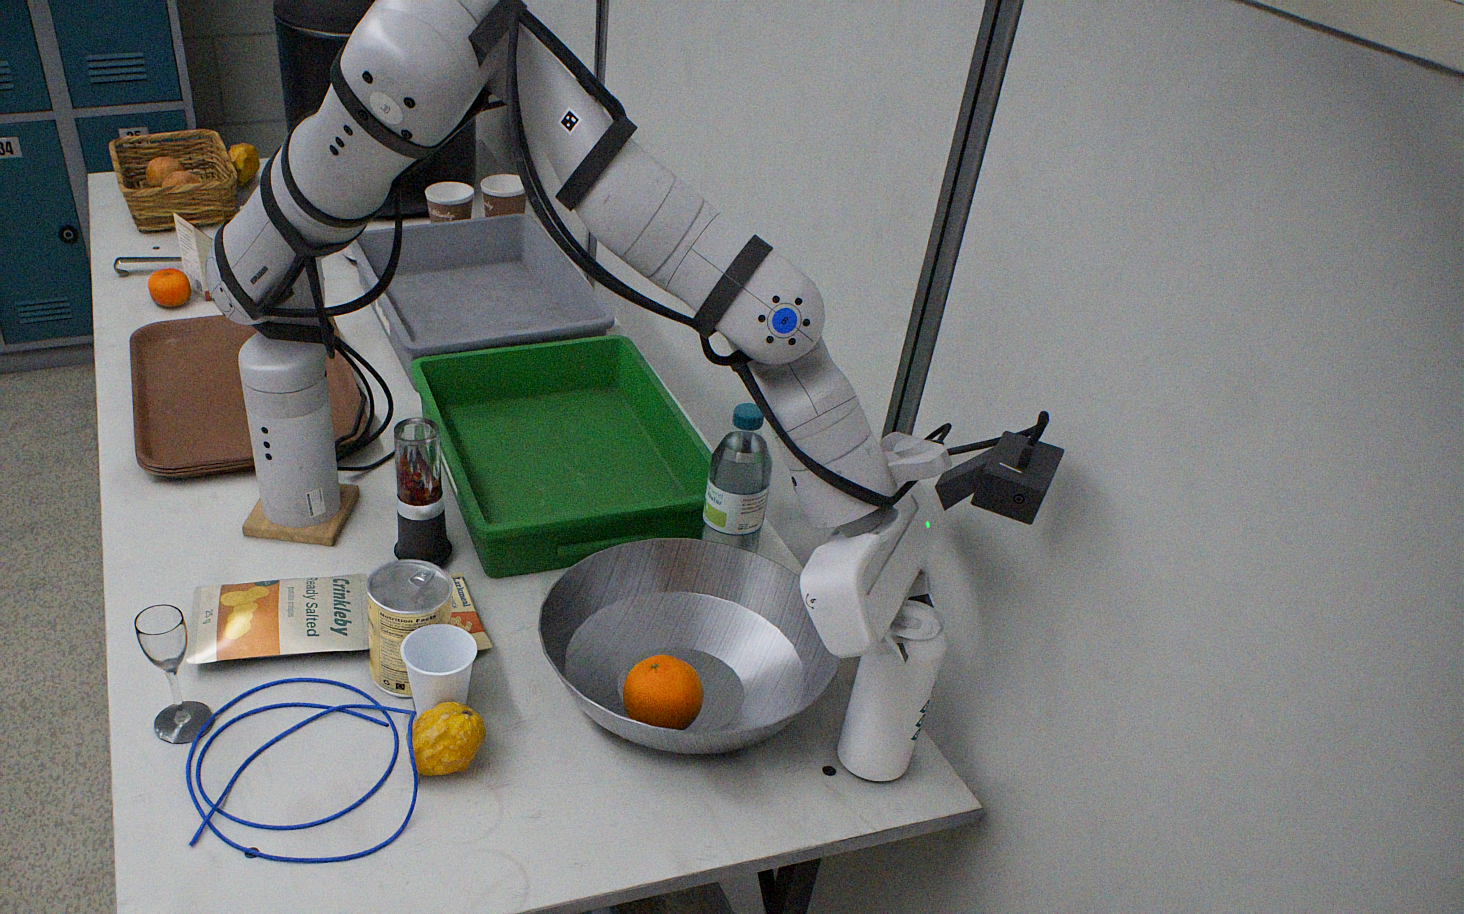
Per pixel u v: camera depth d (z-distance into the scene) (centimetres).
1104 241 85.8
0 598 251.4
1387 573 69.1
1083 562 93.8
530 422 157.8
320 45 189.4
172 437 152.3
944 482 91.8
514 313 181.5
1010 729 106.9
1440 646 66.7
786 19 122.8
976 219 99.1
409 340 159.4
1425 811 69.4
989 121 95.3
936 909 125.0
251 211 107.7
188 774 110.6
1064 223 89.3
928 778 111.5
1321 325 70.4
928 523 104.3
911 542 101.3
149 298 185.2
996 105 94.6
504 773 111.6
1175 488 83.4
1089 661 95.2
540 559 133.0
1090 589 93.6
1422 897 70.5
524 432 155.9
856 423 93.1
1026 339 95.7
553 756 113.3
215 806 107.2
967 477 90.5
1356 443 69.5
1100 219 85.8
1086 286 88.3
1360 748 72.8
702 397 161.0
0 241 299.0
